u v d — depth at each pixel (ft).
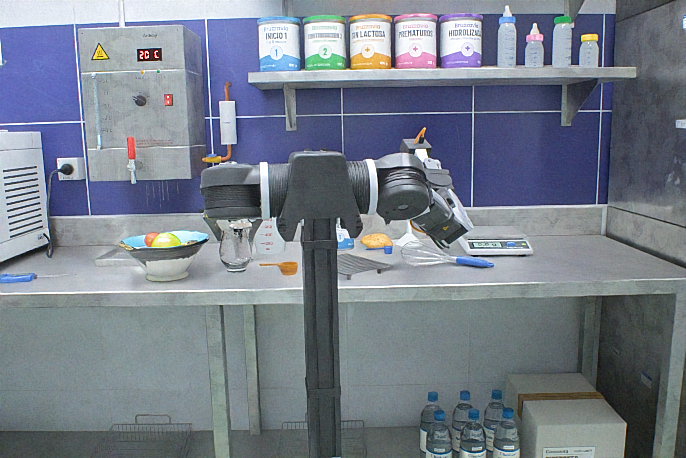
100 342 6.829
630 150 5.962
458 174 6.532
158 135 5.681
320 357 3.505
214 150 6.461
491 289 4.581
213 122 6.409
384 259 5.516
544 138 6.472
